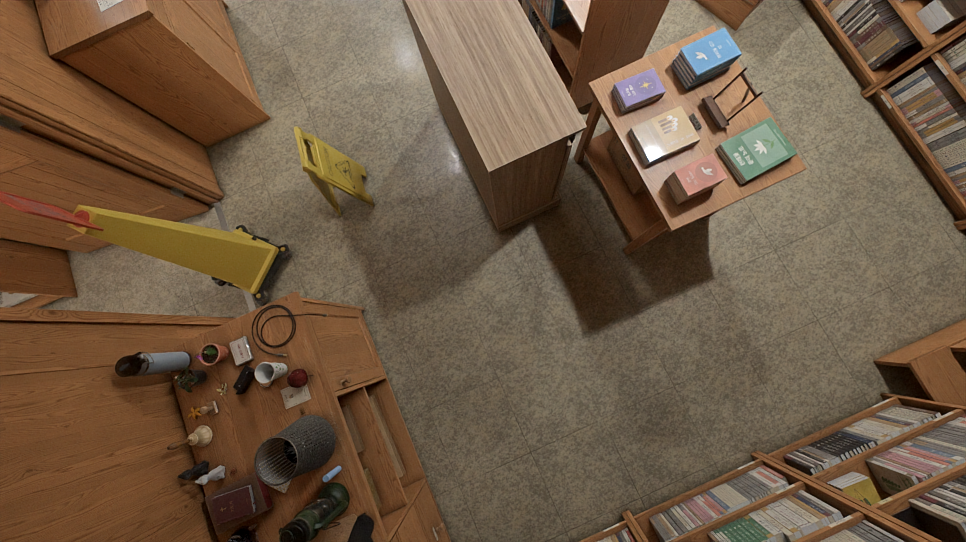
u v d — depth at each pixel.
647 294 2.301
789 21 2.506
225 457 1.559
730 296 2.265
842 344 2.181
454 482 2.214
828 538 1.429
